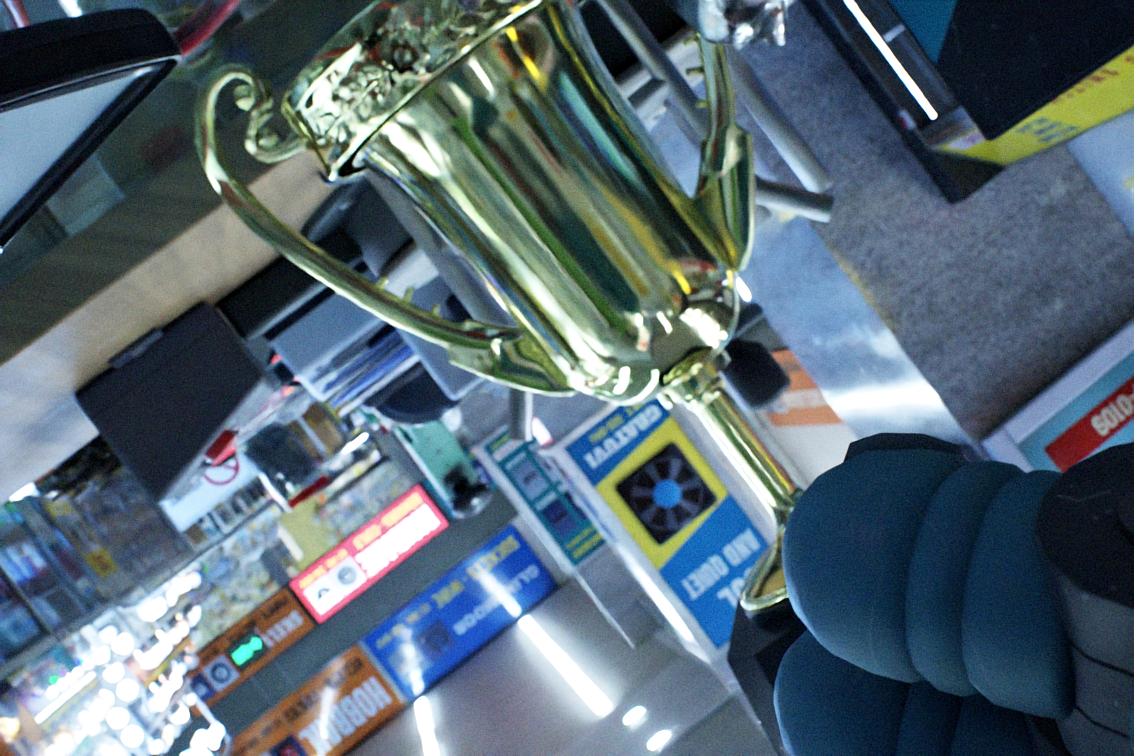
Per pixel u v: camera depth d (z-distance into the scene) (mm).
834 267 3527
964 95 401
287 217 540
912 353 3507
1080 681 85
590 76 373
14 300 439
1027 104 396
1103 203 3580
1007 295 3542
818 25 3503
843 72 3512
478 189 367
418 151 368
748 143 380
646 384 379
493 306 508
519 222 367
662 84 486
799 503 96
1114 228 3580
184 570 6847
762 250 3907
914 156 3526
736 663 382
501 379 401
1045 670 86
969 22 395
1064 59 389
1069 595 82
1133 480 87
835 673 106
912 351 3507
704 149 382
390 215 575
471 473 1840
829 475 96
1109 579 81
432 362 863
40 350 456
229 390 575
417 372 1377
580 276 368
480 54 358
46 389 522
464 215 372
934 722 103
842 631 92
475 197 368
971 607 87
